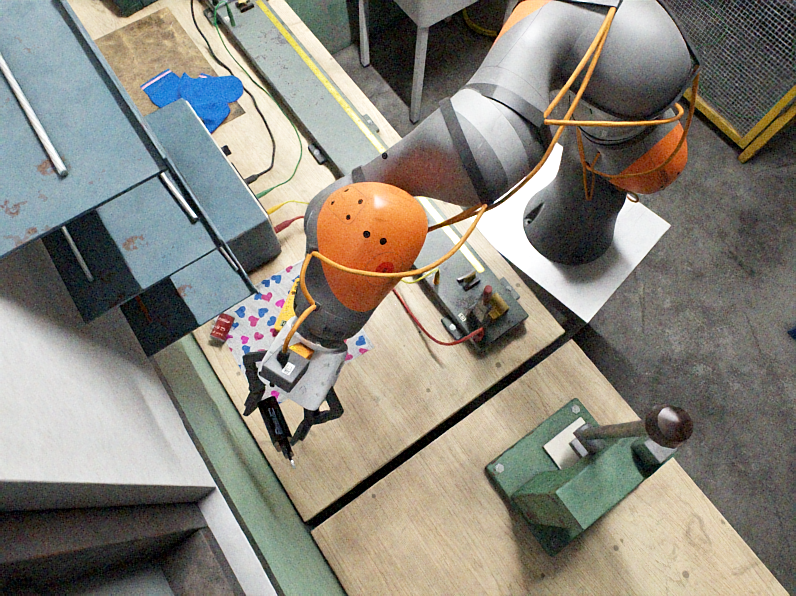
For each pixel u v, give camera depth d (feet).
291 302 3.662
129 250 1.798
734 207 7.328
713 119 7.556
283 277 3.827
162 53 4.559
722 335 6.665
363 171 2.196
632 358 6.548
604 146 2.830
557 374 3.596
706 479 6.049
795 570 5.723
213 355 3.620
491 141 1.898
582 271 4.303
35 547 1.082
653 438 1.602
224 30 4.666
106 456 1.387
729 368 6.514
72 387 1.450
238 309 3.737
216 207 3.414
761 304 6.819
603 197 3.734
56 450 1.181
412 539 3.224
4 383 1.152
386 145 4.090
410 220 1.909
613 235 4.377
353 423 3.467
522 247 4.375
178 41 4.609
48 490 1.116
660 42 1.877
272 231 3.550
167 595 1.837
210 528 2.063
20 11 1.566
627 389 6.410
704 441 6.199
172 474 1.745
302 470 3.360
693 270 6.981
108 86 1.469
